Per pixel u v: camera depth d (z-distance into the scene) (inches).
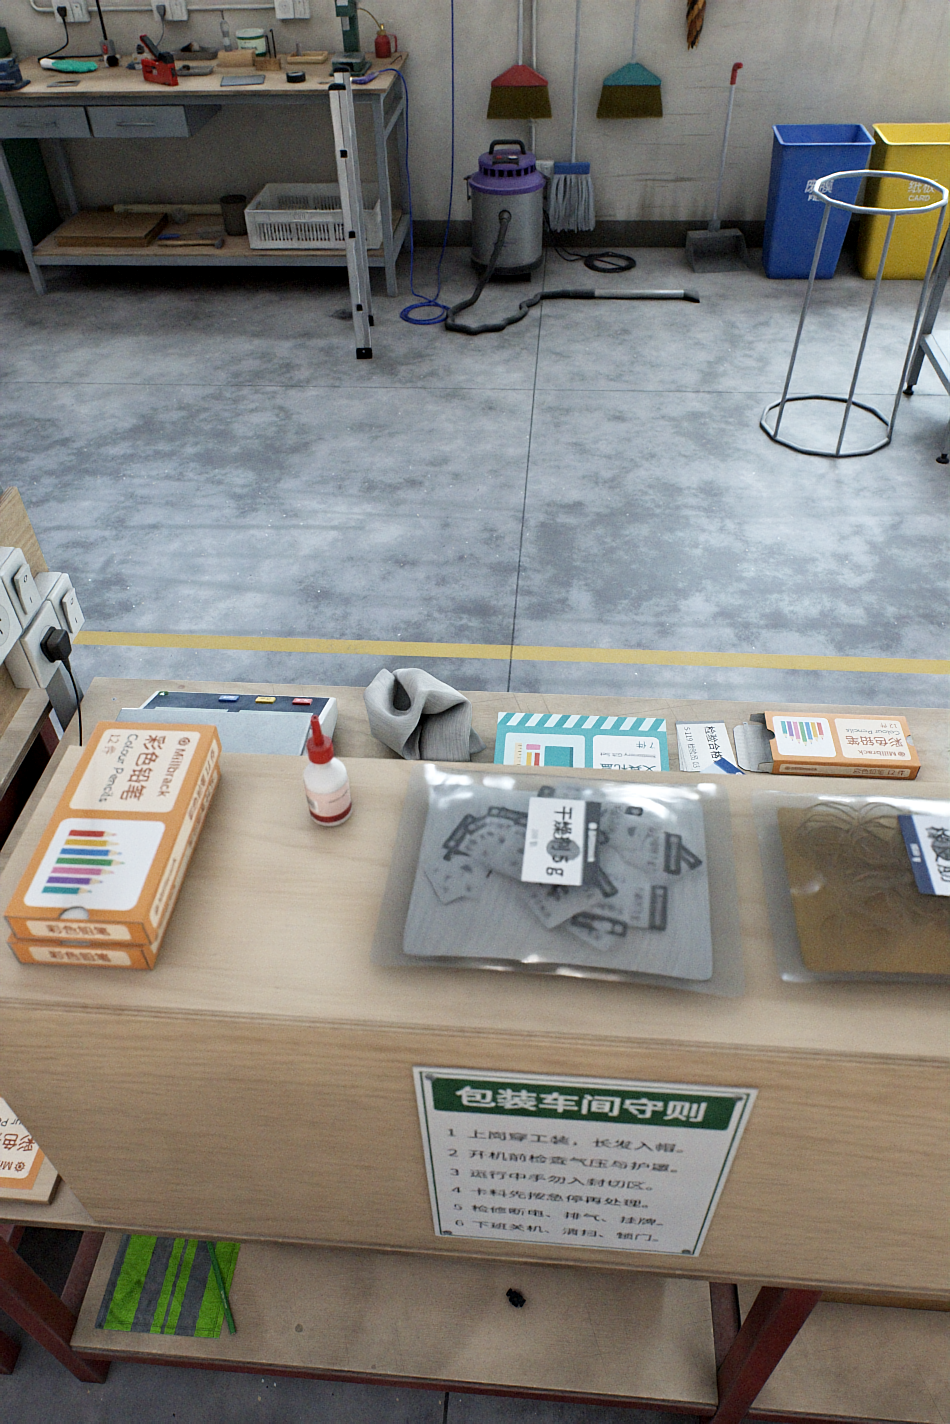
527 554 124.49
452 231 201.55
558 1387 54.39
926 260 182.25
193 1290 58.28
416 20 177.78
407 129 174.73
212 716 52.86
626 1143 30.23
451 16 175.06
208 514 133.02
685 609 115.71
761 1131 29.18
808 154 171.25
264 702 56.83
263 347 170.79
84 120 168.97
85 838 29.46
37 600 51.55
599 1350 55.60
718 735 57.17
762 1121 28.75
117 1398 61.02
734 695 104.98
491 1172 32.49
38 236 197.82
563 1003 27.64
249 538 128.64
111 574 123.65
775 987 27.83
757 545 124.64
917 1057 26.24
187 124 169.50
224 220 188.26
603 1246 36.10
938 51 174.55
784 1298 41.41
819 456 139.89
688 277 188.69
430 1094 29.10
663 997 27.69
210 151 195.20
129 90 164.57
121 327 178.46
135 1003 27.97
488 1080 28.22
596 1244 36.02
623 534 127.14
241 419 152.15
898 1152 29.37
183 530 130.38
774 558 122.55
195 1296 58.05
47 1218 39.08
